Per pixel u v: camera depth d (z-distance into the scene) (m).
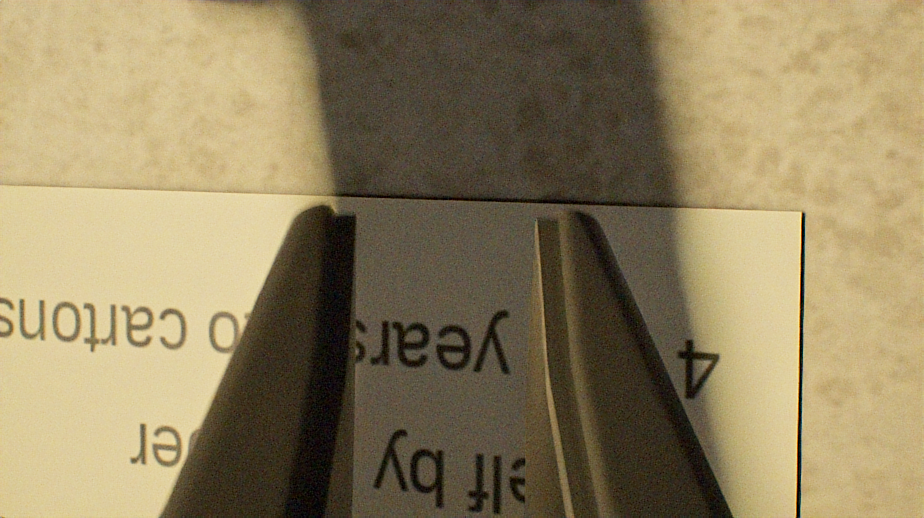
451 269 0.424
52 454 0.470
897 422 0.388
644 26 0.404
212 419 0.095
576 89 0.411
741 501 0.401
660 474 0.092
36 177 0.468
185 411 0.454
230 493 0.090
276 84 0.440
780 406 0.396
